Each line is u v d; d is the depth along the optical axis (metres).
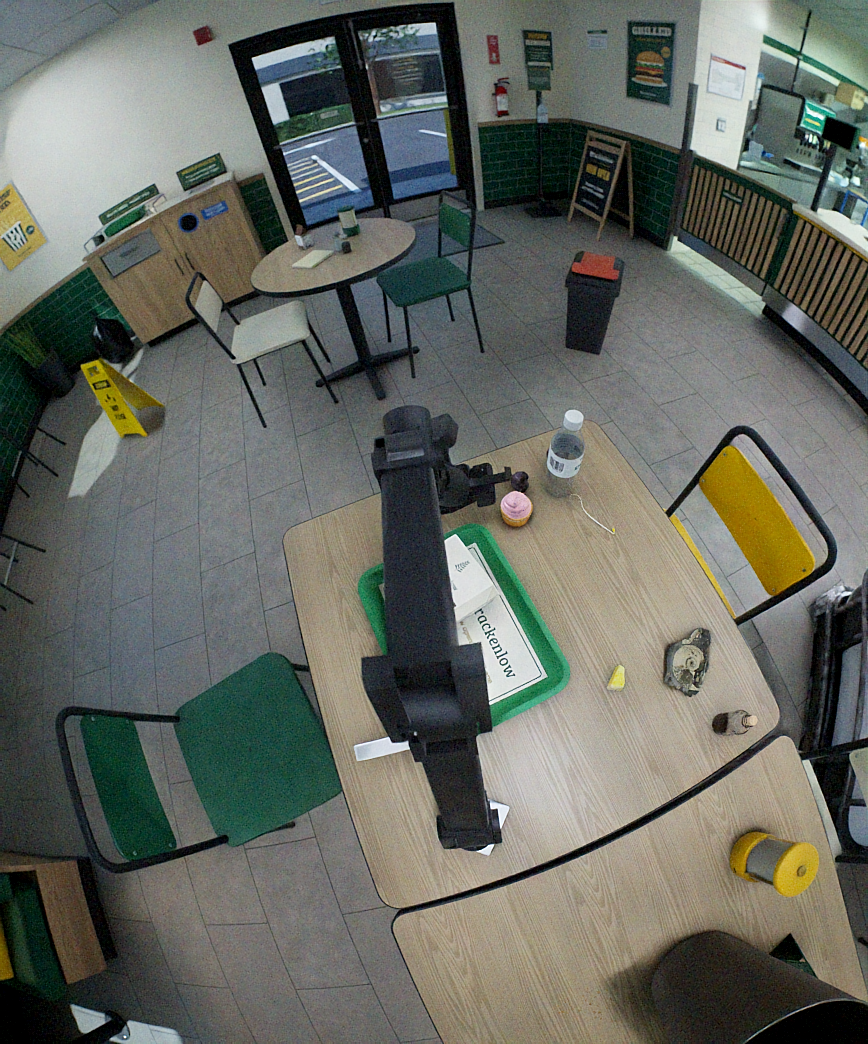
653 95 1.681
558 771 0.548
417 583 0.306
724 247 2.089
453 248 2.903
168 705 1.423
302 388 2.232
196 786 0.848
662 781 0.507
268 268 1.588
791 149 1.920
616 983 0.343
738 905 0.362
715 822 0.451
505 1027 0.330
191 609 1.630
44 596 1.812
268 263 1.624
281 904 1.010
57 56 0.877
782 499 1.455
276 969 0.869
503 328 2.250
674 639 0.613
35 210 1.775
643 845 0.463
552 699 0.605
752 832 0.418
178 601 1.660
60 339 2.822
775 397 1.740
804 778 0.438
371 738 0.615
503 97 2.286
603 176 2.374
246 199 2.621
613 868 0.454
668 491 1.570
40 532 2.085
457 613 0.630
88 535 1.972
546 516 0.767
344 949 0.913
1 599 1.871
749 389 1.789
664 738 0.540
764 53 1.304
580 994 0.345
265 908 1.002
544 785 0.541
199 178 2.296
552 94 2.358
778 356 1.895
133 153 1.868
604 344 2.077
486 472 0.546
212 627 1.573
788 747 0.475
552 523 0.758
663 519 0.724
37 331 2.621
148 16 0.966
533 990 0.365
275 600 1.595
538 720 0.592
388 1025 0.733
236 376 2.428
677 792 0.493
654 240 2.678
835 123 0.769
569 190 3.299
